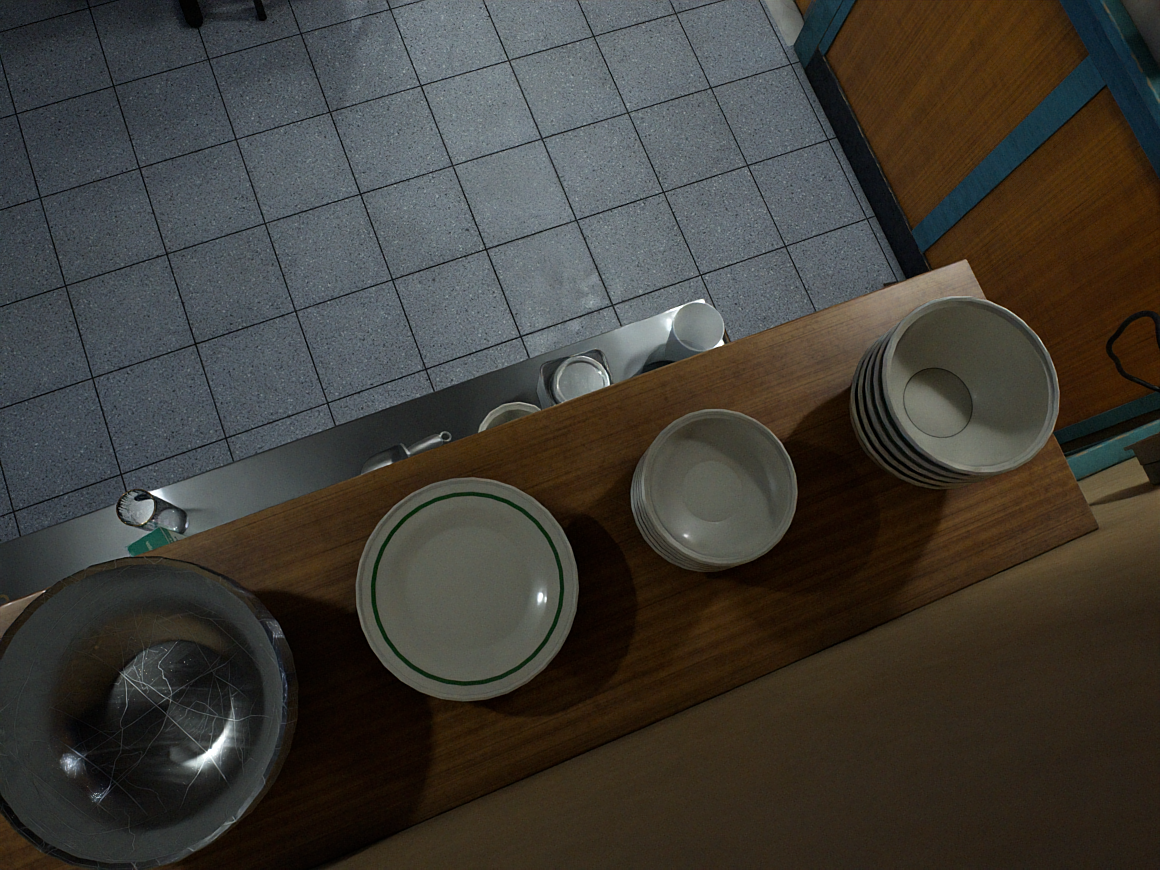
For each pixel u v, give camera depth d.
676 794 0.457
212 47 2.547
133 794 0.630
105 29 2.529
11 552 1.342
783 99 2.686
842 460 0.781
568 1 2.692
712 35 2.713
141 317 2.354
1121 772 0.263
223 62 2.540
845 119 2.597
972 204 2.211
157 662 0.662
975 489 0.787
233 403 2.327
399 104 2.562
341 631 0.710
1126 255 1.831
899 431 0.676
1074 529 0.788
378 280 2.438
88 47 2.512
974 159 2.160
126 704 0.654
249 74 2.539
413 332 2.415
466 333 2.429
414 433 1.441
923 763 0.347
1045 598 0.577
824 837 0.311
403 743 0.696
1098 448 1.440
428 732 0.699
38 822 0.578
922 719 0.411
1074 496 0.795
